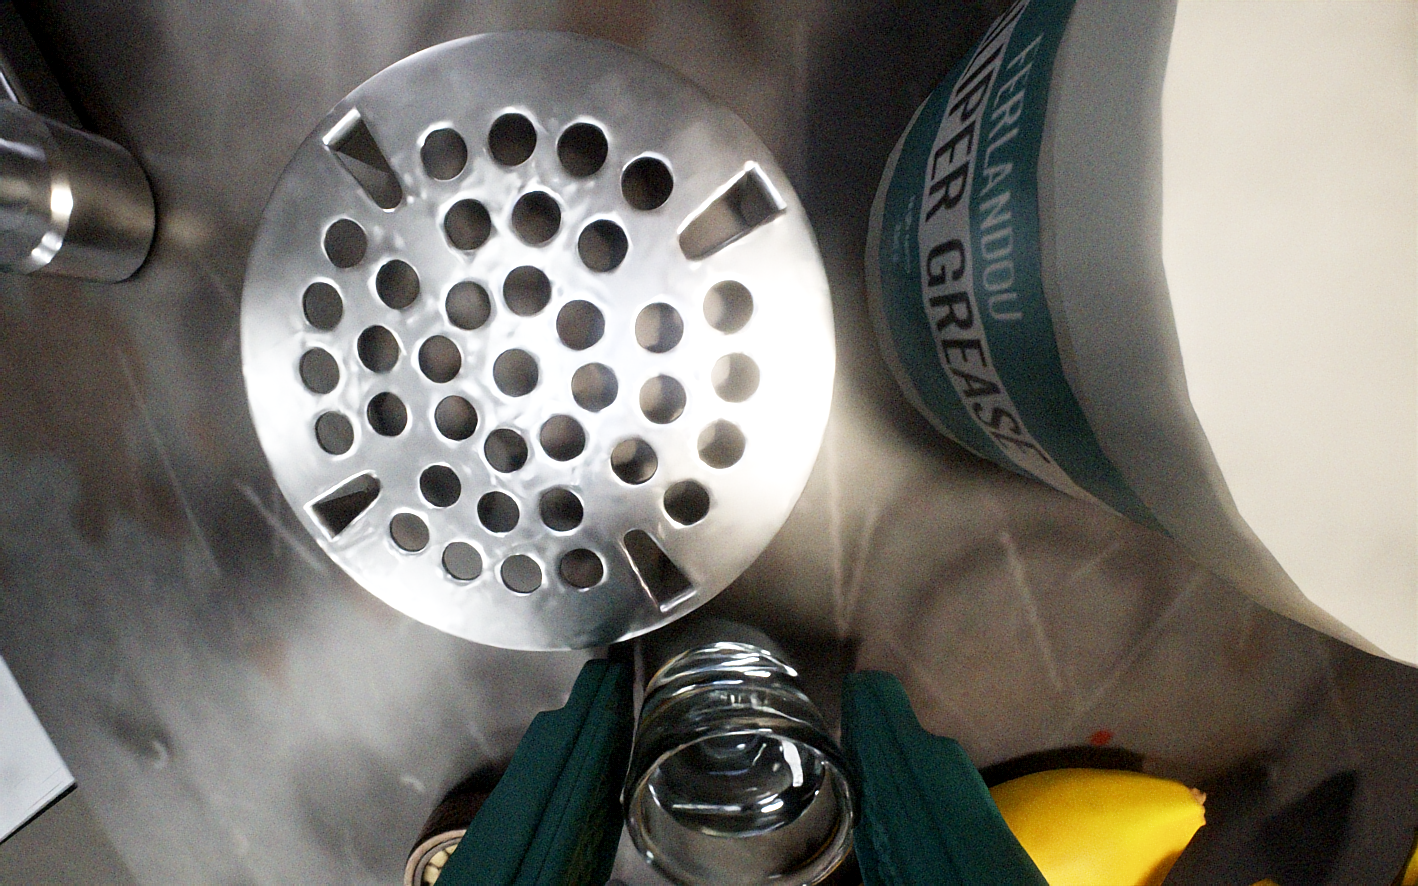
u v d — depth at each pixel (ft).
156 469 0.437
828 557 0.395
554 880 0.211
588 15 0.329
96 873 4.989
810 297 0.295
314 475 0.351
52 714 0.520
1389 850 0.405
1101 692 0.398
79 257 0.346
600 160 0.349
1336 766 0.393
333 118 0.298
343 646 0.457
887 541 0.388
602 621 0.354
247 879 0.544
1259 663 0.380
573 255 0.303
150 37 0.357
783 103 0.330
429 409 0.332
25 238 0.323
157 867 0.557
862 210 0.340
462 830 0.425
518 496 0.339
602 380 0.382
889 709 0.303
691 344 0.308
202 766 0.511
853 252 0.346
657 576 0.412
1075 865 0.333
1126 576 0.376
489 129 0.292
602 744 0.298
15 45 0.321
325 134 0.300
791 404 0.310
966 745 0.420
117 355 0.417
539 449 0.331
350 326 0.325
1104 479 0.197
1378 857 0.408
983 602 0.391
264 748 0.496
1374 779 0.392
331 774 0.494
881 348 0.346
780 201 0.286
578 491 0.335
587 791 0.263
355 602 0.446
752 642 0.417
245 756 0.501
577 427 0.392
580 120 0.286
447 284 0.314
